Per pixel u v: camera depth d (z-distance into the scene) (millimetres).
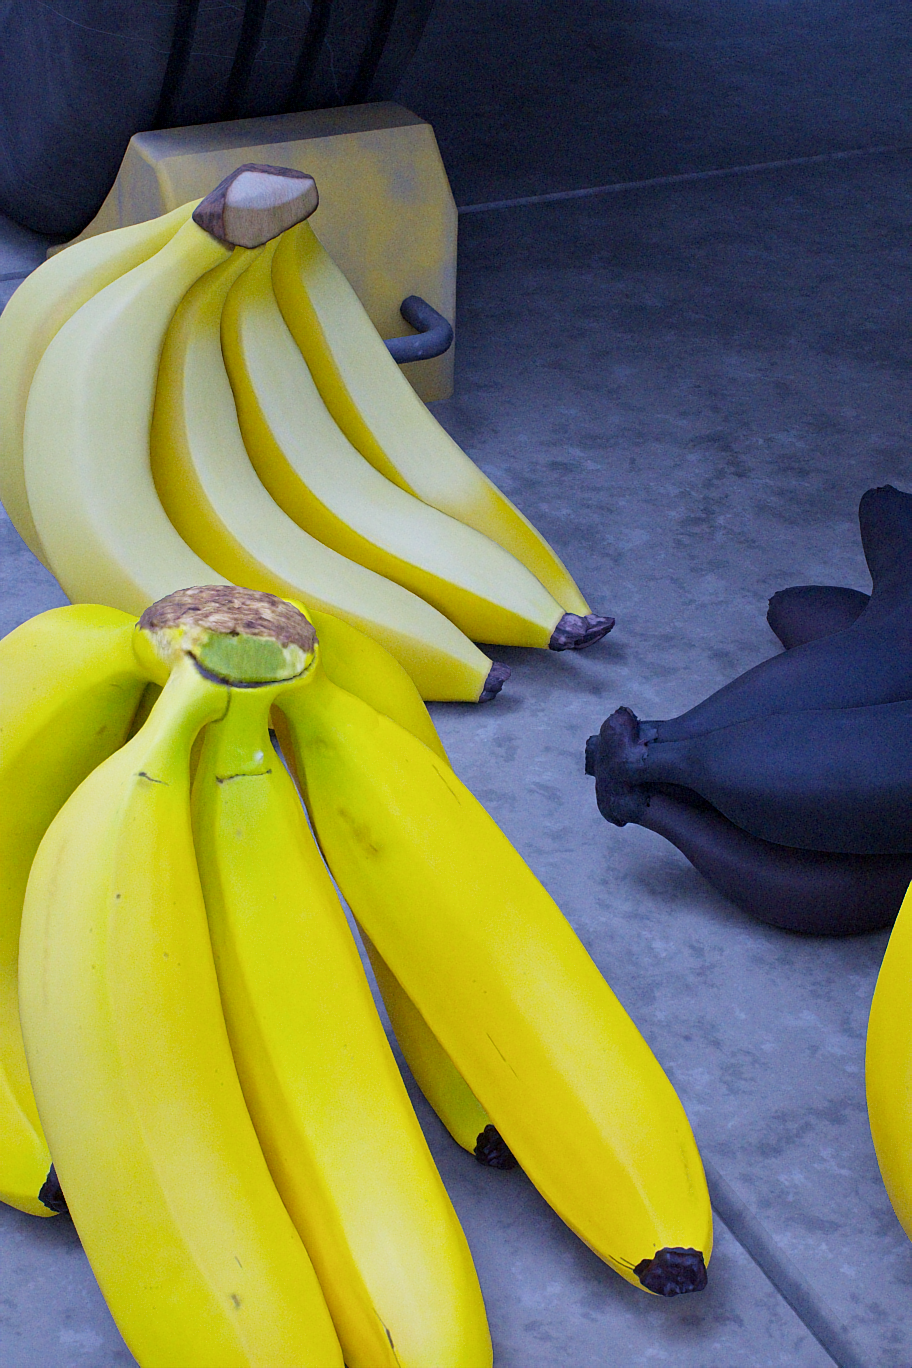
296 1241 526
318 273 815
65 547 742
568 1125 558
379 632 767
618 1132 556
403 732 547
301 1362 510
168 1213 509
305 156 929
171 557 743
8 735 544
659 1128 561
